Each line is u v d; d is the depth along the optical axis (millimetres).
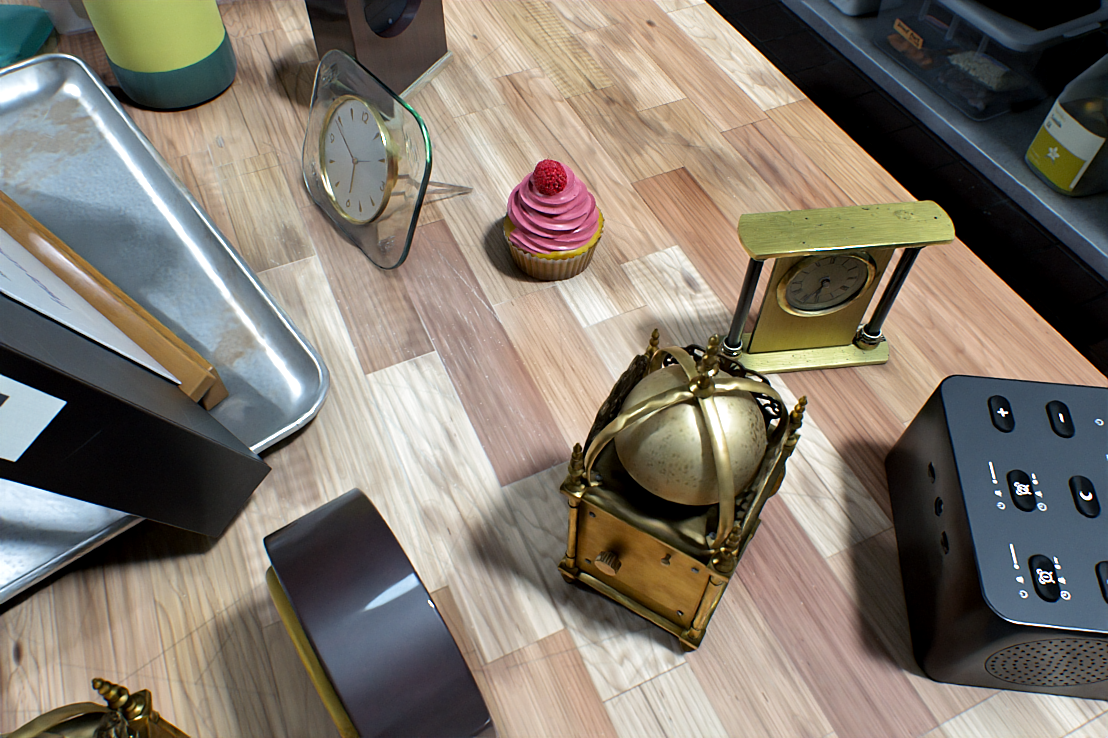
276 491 443
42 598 407
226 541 426
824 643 395
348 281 535
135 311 468
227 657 390
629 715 375
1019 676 367
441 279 537
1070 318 1713
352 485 446
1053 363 497
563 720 374
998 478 365
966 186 1960
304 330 510
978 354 501
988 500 359
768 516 436
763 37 2338
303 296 527
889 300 465
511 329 512
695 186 592
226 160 607
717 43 702
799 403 328
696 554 320
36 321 333
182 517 372
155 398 360
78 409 295
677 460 302
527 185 506
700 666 389
